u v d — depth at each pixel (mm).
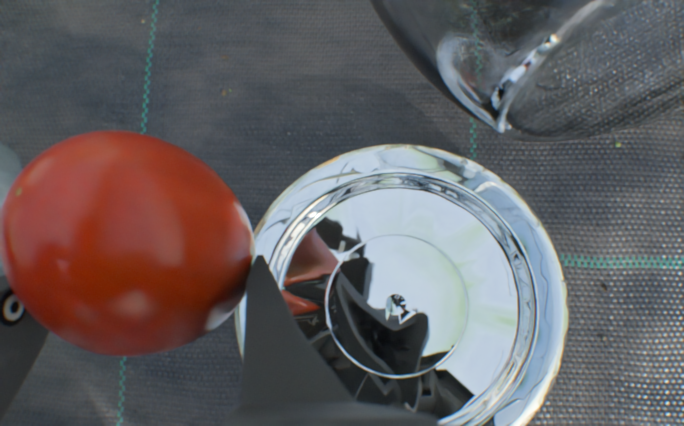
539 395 187
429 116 227
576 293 211
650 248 211
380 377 201
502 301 200
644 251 211
